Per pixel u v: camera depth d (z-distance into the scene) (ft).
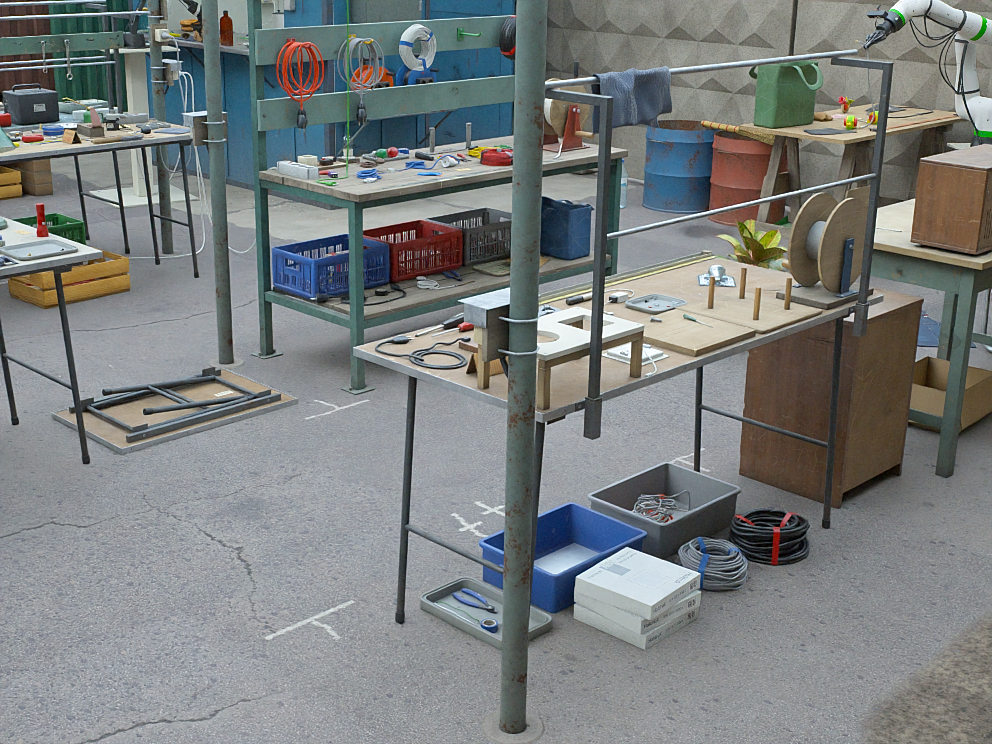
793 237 12.474
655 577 11.758
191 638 11.452
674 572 11.854
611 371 10.624
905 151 26.069
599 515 13.023
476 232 19.548
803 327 12.025
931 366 17.483
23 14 31.318
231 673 10.942
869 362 13.918
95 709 10.417
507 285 18.934
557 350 9.735
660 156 27.911
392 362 10.773
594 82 9.930
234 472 14.819
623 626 11.493
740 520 13.314
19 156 19.466
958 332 14.563
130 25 27.500
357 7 26.710
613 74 10.063
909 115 24.548
